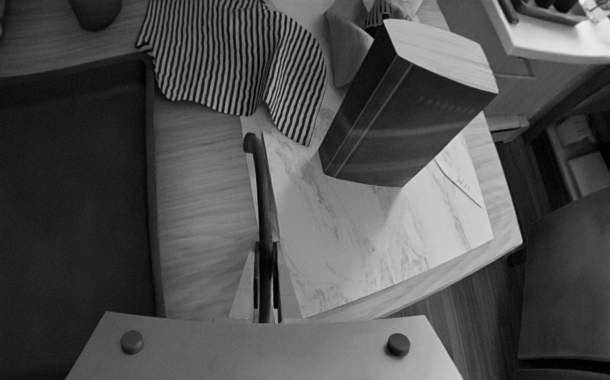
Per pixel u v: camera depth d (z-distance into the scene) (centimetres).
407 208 38.3
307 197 35.3
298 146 36.8
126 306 27.0
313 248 33.9
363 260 34.9
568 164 151.0
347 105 28.6
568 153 156.8
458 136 44.4
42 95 28.7
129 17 36.2
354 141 30.1
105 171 29.9
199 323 7.7
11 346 22.8
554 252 103.6
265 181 16.1
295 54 38.1
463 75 22.1
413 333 7.8
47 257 25.8
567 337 85.7
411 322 8.2
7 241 25.0
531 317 104.7
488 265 138.7
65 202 27.8
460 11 72.5
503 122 143.5
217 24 35.8
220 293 30.2
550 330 93.3
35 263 25.3
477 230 40.5
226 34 36.0
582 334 81.3
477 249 39.7
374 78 23.7
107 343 6.5
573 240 95.9
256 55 37.4
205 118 34.9
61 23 33.4
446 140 29.5
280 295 11.9
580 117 154.0
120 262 28.0
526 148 173.8
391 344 7.2
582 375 77.2
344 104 29.2
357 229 35.8
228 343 7.2
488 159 45.2
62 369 23.4
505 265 141.9
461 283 131.7
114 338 6.7
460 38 23.5
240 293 11.8
